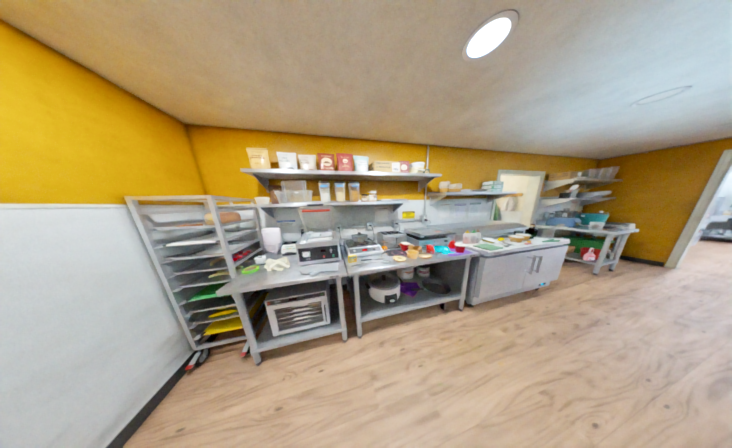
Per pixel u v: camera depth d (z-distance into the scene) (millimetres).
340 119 1130
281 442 652
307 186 1452
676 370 875
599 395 775
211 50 612
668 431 650
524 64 719
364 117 1114
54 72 586
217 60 654
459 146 1757
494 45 624
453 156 1800
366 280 1676
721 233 3241
